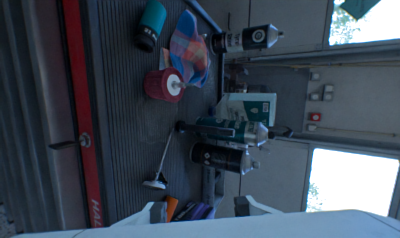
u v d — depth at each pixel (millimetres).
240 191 2139
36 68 214
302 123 1738
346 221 72
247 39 452
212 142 502
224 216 2317
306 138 1717
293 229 68
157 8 253
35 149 267
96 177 246
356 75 1478
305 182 1755
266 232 66
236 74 996
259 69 1862
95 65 200
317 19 1504
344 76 1519
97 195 253
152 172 318
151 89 271
